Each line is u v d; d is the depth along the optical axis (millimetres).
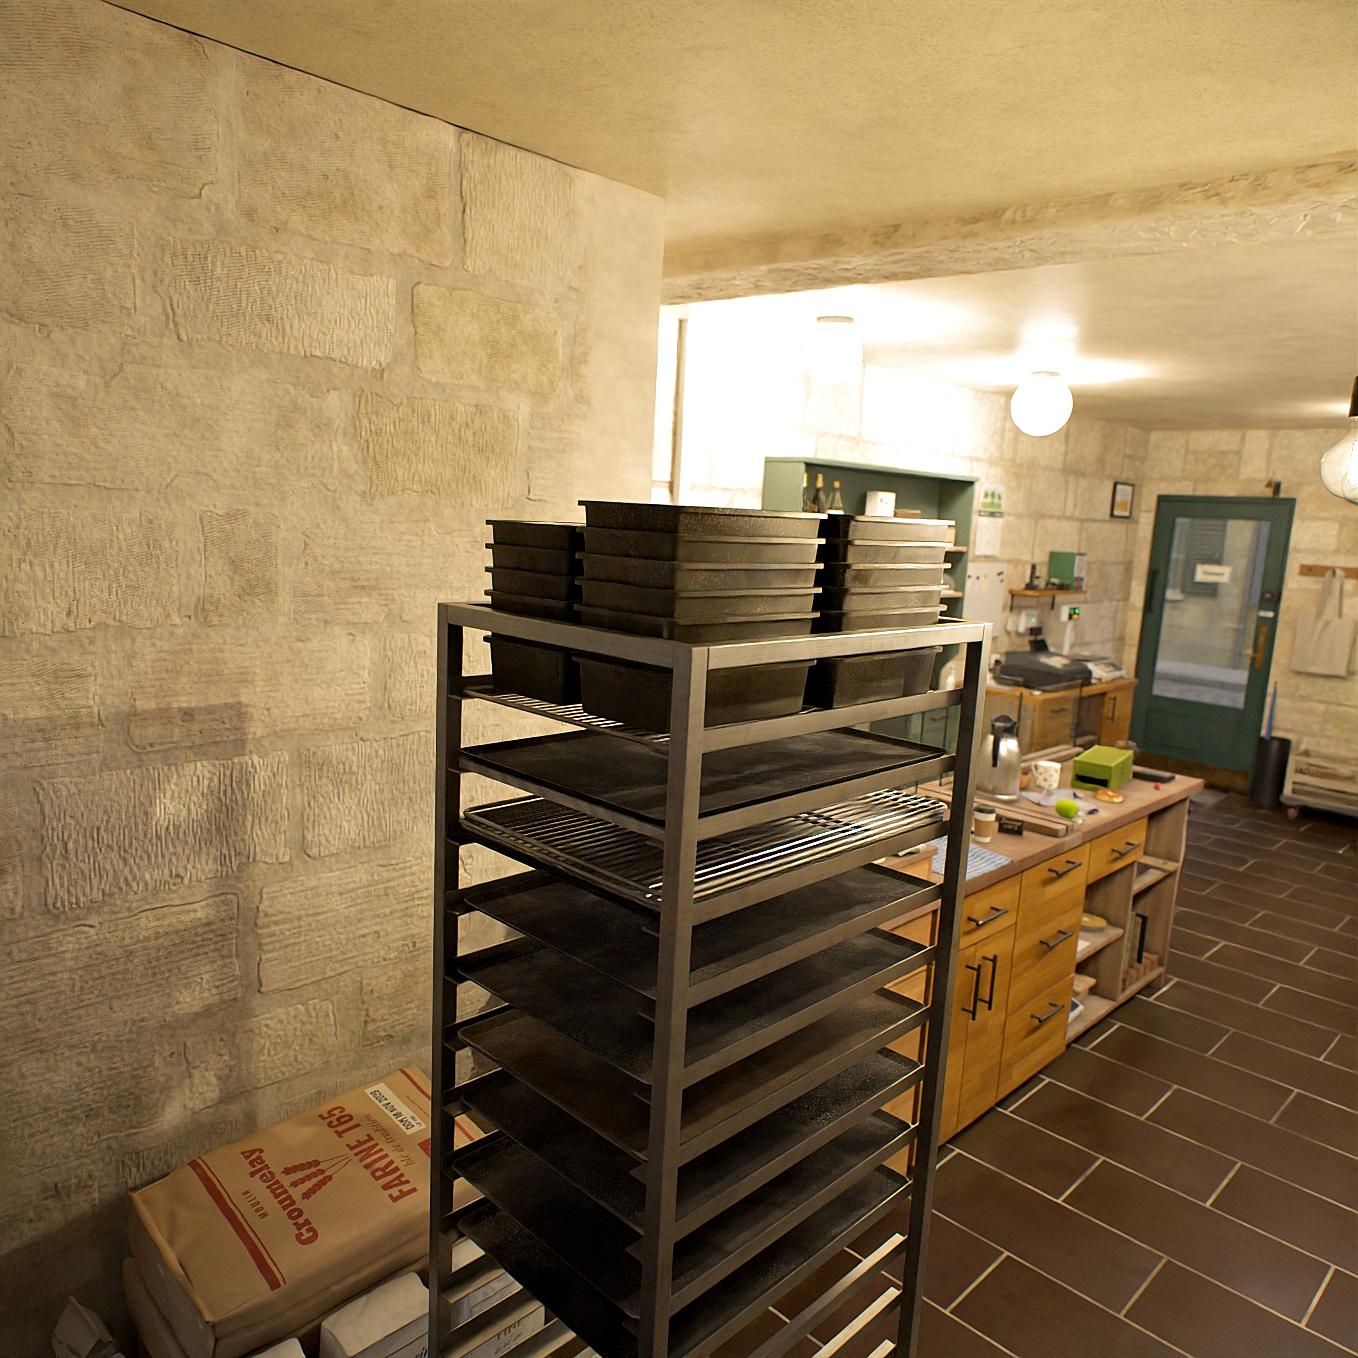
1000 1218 2825
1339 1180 3075
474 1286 1526
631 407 2644
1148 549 7966
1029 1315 2483
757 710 1247
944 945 1554
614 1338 1316
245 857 2106
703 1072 1206
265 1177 1973
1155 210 2339
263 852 2130
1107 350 4469
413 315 2180
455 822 1399
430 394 2241
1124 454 7619
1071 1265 2659
